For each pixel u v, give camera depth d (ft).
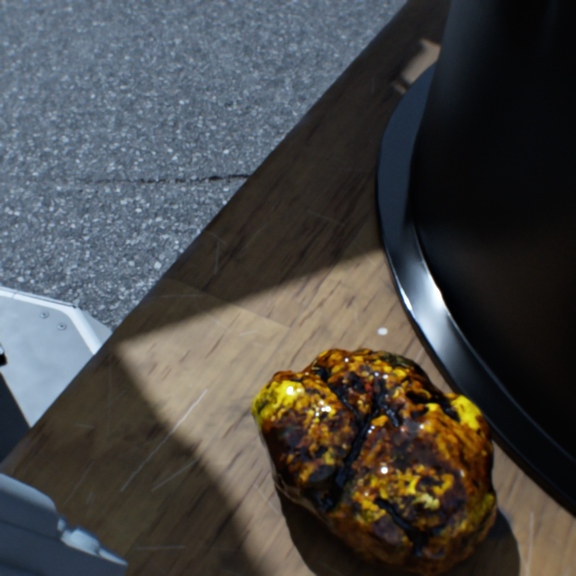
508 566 0.754
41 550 0.277
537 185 0.767
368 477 0.706
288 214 1.022
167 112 5.391
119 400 0.842
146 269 4.539
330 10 6.308
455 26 0.906
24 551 0.269
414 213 1.014
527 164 0.773
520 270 0.809
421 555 0.704
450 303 0.923
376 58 1.246
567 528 0.781
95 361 0.872
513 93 0.776
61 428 0.817
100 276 4.488
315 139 1.115
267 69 5.757
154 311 0.916
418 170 1.014
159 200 4.877
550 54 0.720
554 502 0.798
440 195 0.930
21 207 4.775
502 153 0.804
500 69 0.792
